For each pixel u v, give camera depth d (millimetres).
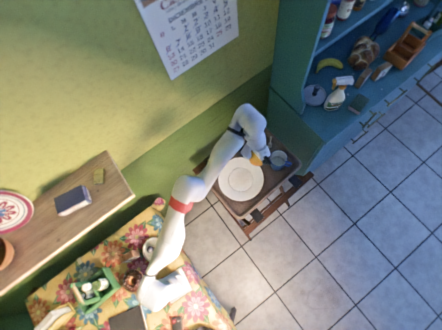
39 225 844
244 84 1175
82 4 520
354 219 1883
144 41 680
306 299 1738
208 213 2027
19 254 817
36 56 540
